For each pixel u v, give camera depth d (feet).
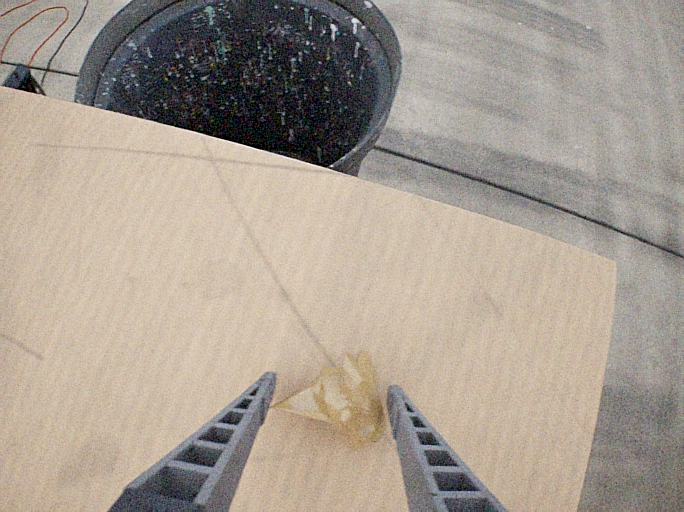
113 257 0.664
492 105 4.521
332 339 0.635
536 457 0.573
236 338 0.629
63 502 0.520
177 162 0.730
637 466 3.190
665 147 4.518
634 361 3.554
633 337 3.640
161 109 2.845
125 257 0.665
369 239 0.690
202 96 3.152
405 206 0.710
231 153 0.740
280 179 0.725
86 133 0.747
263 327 0.636
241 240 0.684
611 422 3.345
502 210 4.054
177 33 2.536
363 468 0.570
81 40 4.706
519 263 0.678
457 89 4.574
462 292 0.664
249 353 0.622
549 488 0.554
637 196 4.218
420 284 0.667
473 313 0.653
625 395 3.436
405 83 4.562
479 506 0.299
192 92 3.043
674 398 3.421
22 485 0.522
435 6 5.090
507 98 4.575
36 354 0.599
